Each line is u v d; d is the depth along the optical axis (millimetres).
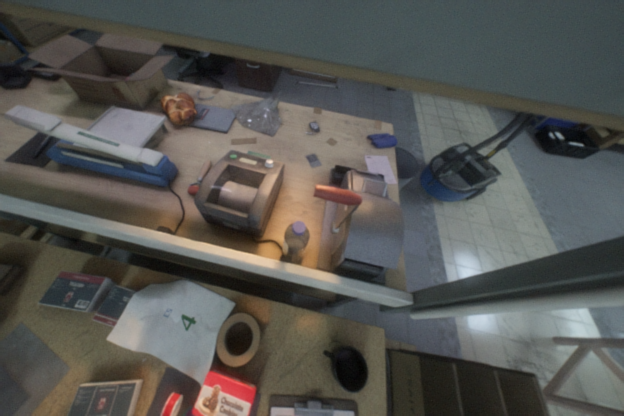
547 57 106
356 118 1103
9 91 1016
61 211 604
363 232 514
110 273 688
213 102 1086
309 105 2548
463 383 742
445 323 1377
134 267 704
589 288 245
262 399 553
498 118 2697
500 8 96
